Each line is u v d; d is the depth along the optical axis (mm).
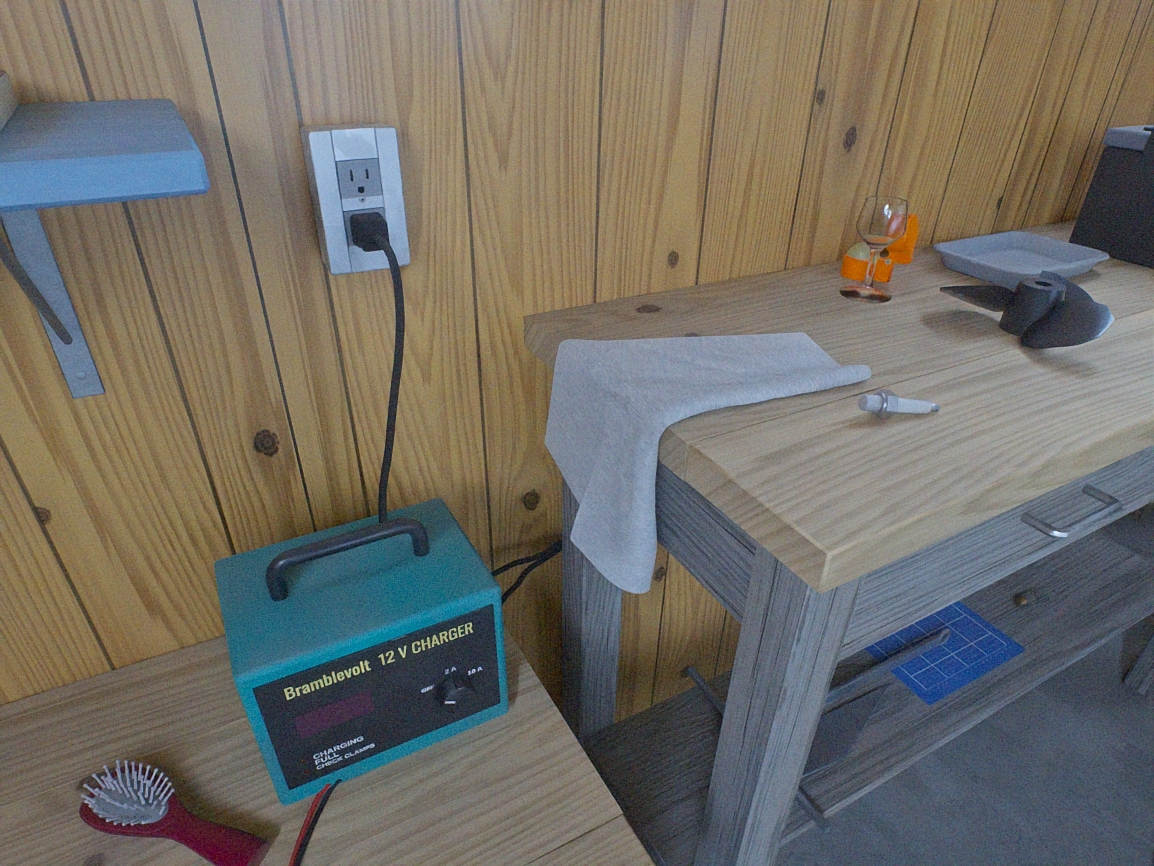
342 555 619
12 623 649
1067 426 571
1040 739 1316
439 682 604
